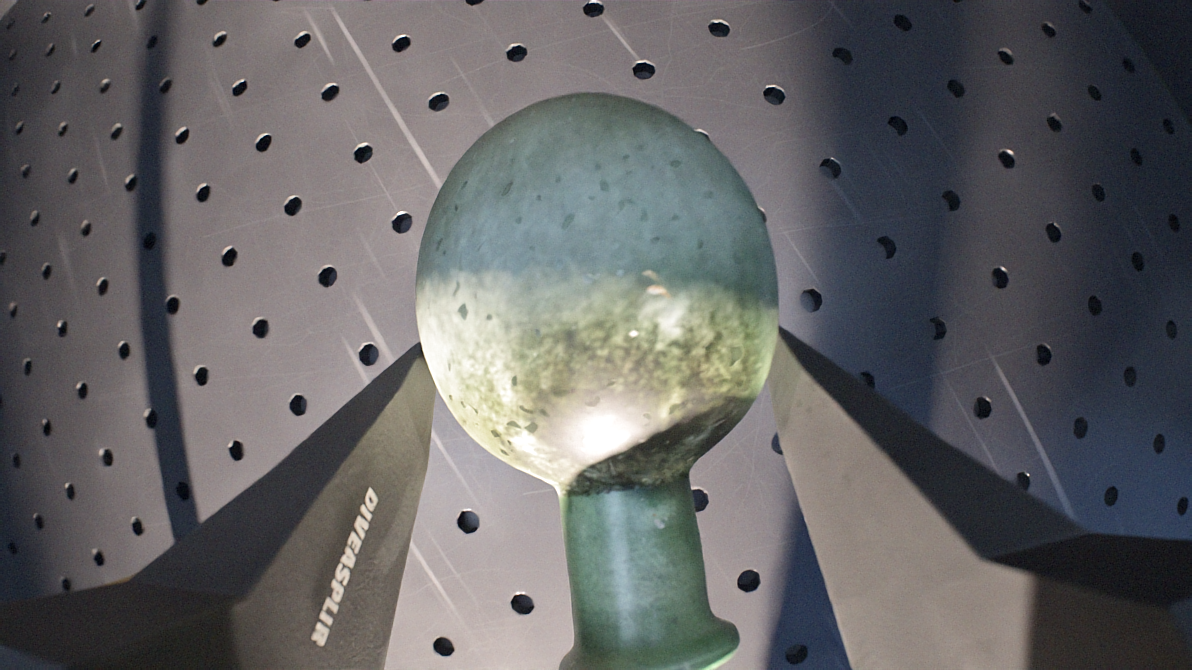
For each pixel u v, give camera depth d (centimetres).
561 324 7.0
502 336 7.2
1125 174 27.0
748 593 26.6
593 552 8.3
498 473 27.9
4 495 29.9
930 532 5.6
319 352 29.0
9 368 30.7
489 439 8.3
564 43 29.7
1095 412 26.0
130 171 31.1
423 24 30.4
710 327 7.3
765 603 26.4
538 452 8.0
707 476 27.2
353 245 29.4
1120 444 25.7
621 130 7.7
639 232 7.0
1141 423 25.7
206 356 29.5
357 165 29.9
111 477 29.3
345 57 30.6
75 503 29.4
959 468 6.0
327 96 31.2
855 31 28.8
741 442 27.3
